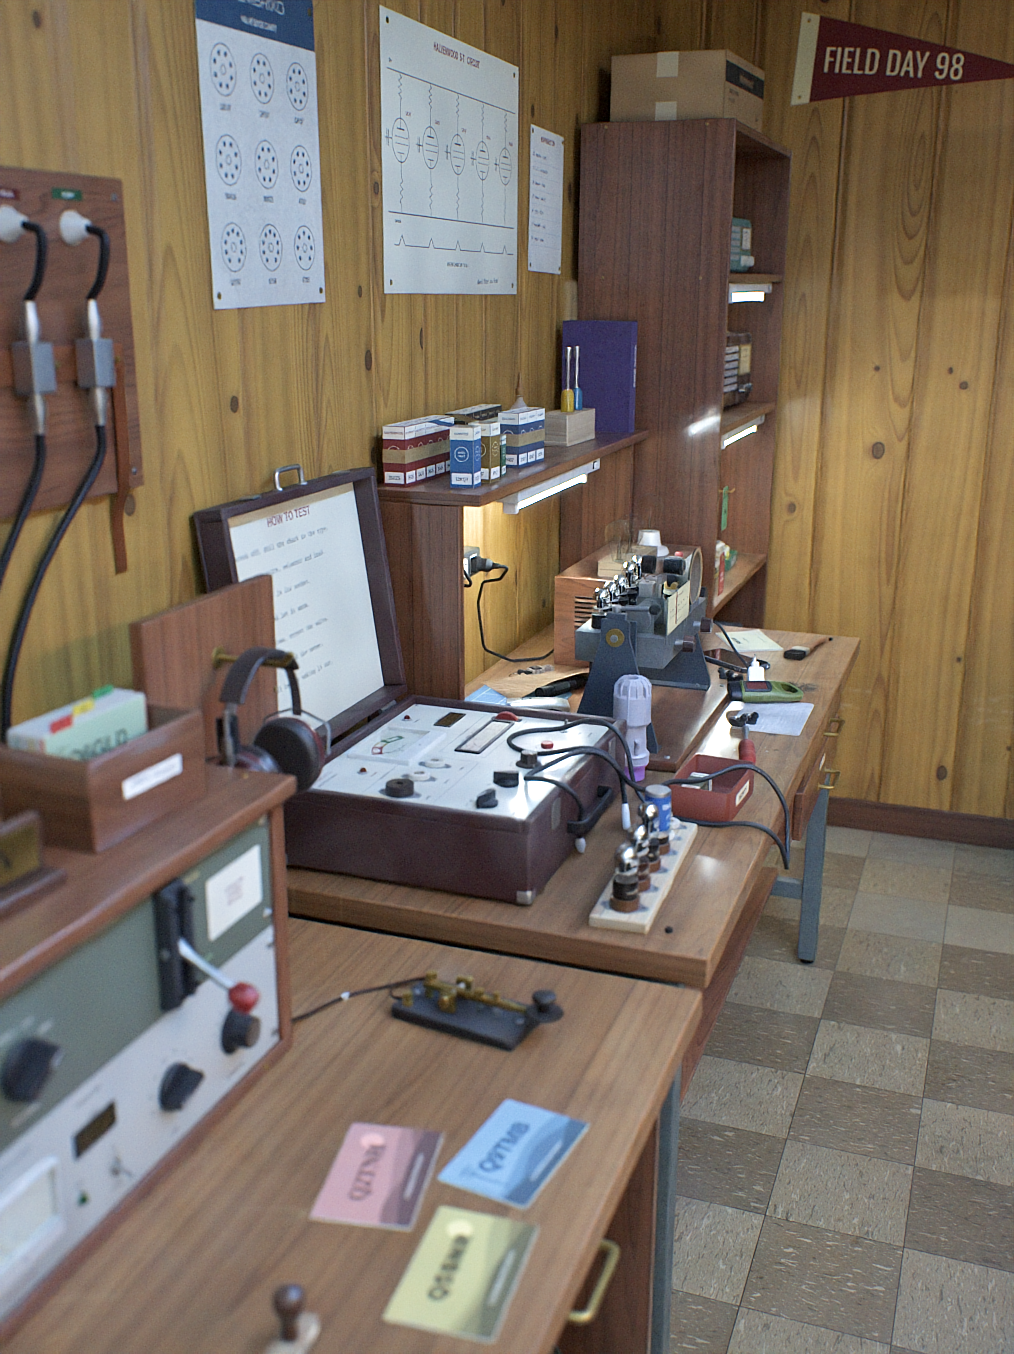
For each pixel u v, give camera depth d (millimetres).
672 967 1597
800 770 2218
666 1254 1745
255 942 1358
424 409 2378
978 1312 2111
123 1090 1166
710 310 2951
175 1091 1226
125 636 1621
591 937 1628
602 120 3156
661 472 3083
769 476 3738
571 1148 1280
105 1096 1142
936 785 3862
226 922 1301
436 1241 1155
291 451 1950
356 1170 1246
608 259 2998
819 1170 2445
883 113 3452
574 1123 1317
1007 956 3224
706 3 3531
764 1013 2967
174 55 1597
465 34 2377
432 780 1830
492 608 2798
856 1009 2985
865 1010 2982
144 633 1375
